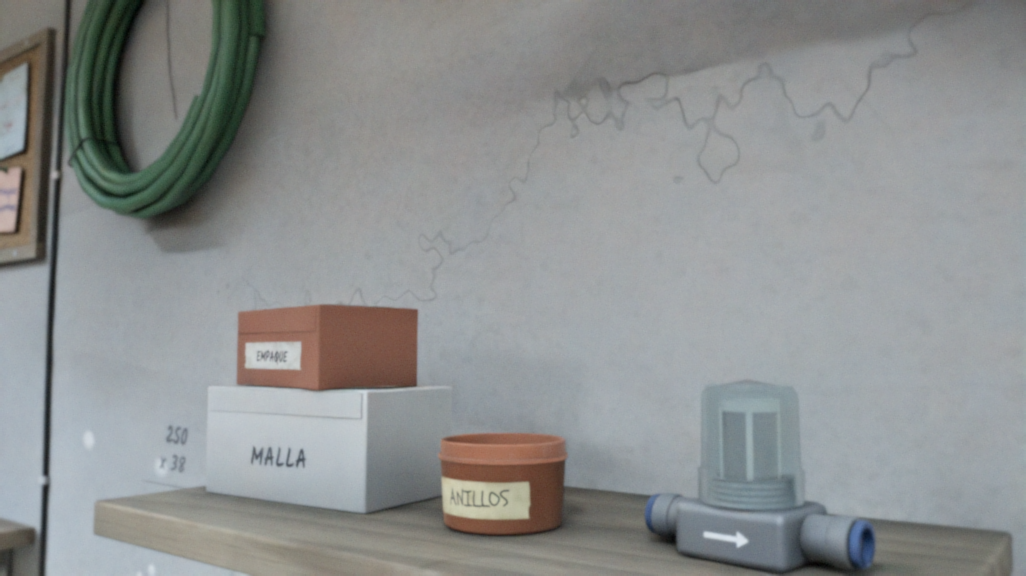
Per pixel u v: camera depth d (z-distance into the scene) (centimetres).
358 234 64.4
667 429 48.1
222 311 74.0
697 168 48.1
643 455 48.9
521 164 55.6
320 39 68.6
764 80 46.1
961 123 40.1
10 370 98.3
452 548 34.8
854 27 43.4
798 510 31.6
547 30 55.0
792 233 44.6
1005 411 38.2
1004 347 38.4
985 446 38.5
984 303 39.0
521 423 54.2
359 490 42.4
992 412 38.5
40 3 100.3
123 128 86.4
